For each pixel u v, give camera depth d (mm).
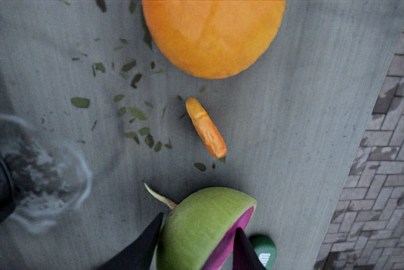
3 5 96
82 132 124
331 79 132
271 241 177
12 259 155
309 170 160
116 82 116
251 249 97
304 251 199
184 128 132
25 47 103
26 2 97
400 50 978
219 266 139
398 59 994
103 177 138
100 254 165
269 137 143
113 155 133
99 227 154
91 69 111
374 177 1287
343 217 1403
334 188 171
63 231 151
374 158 1226
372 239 1541
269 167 154
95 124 123
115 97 118
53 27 102
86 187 140
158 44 74
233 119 134
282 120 139
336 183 169
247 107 132
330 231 1437
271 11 62
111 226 156
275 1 61
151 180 144
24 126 118
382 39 126
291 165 156
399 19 123
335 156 158
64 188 138
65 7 99
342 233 1467
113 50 109
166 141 134
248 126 138
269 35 71
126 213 153
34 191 136
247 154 146
